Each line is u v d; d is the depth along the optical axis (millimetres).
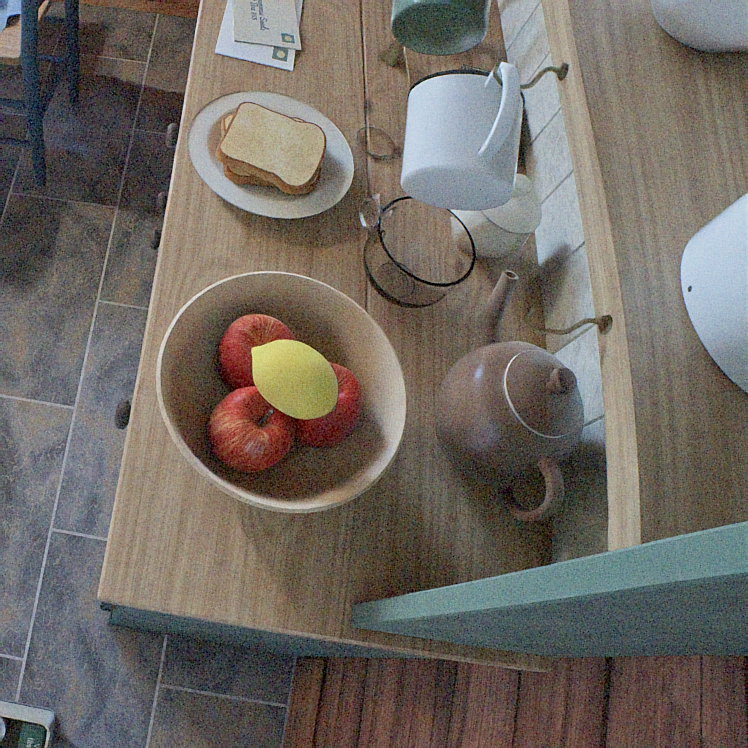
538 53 683
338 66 748
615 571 256
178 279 666
